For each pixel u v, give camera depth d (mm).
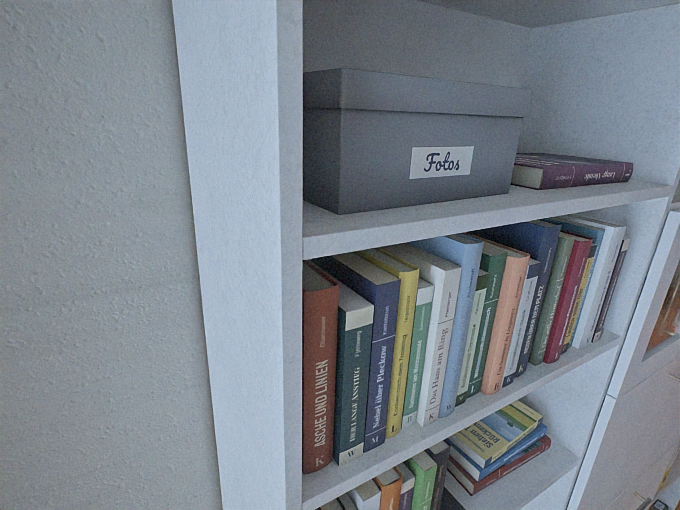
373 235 314
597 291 615
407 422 471
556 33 712
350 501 490
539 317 582
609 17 638
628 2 568
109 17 436
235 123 315
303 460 399
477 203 416
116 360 562
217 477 731
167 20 465
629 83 628
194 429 670
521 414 808
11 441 523
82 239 491
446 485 727
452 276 409
